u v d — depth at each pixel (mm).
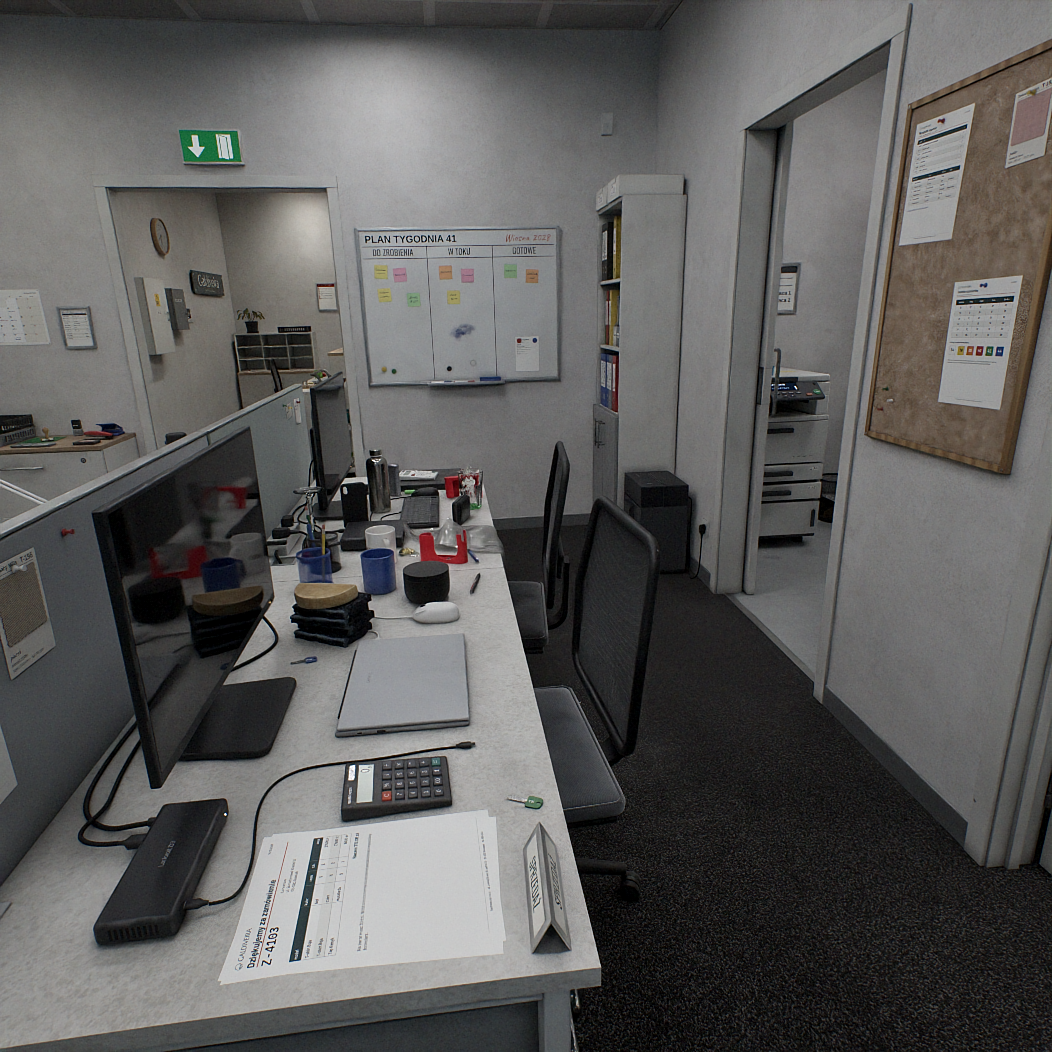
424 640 1424
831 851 1862
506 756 1075
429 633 1495
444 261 4129
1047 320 1528
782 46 2592
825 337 4536
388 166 3963
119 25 3644
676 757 2258
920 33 1875
